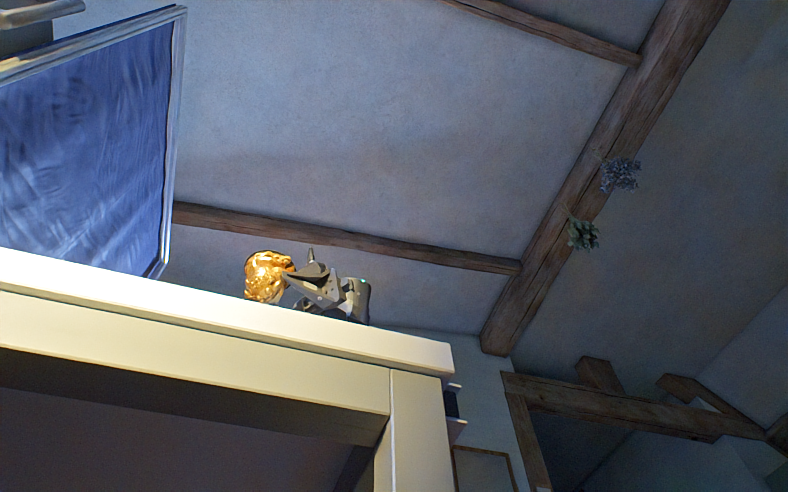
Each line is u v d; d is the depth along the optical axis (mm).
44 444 444
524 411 2330
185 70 1642
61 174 843
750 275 2551
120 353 329
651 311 2675
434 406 380
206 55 1625
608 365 2854
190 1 1524
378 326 2519
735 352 2831
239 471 479
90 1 1480
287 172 1930
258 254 637
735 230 2382
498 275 2466
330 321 408
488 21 1710
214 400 344
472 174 2079
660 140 2096
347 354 390
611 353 2858
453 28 1705
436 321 2595
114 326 345
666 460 2983
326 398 353
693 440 2679
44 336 321
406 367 401
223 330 370
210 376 337
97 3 1486
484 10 1616
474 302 2556
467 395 2305
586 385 2762
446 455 346
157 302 364
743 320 2740
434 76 1796
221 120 1763
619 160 1704
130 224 1228
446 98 1855
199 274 2155
